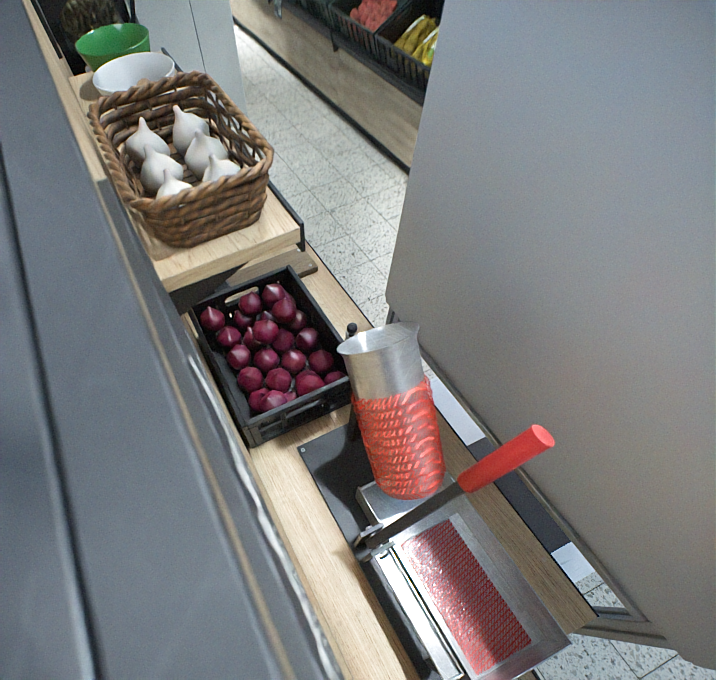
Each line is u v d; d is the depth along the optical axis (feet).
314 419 2.743
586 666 4.190
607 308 1.476
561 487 2.146
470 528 2.288
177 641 0.244
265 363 2.808
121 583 0.263
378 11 7.679
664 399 1.428
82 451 0.312
